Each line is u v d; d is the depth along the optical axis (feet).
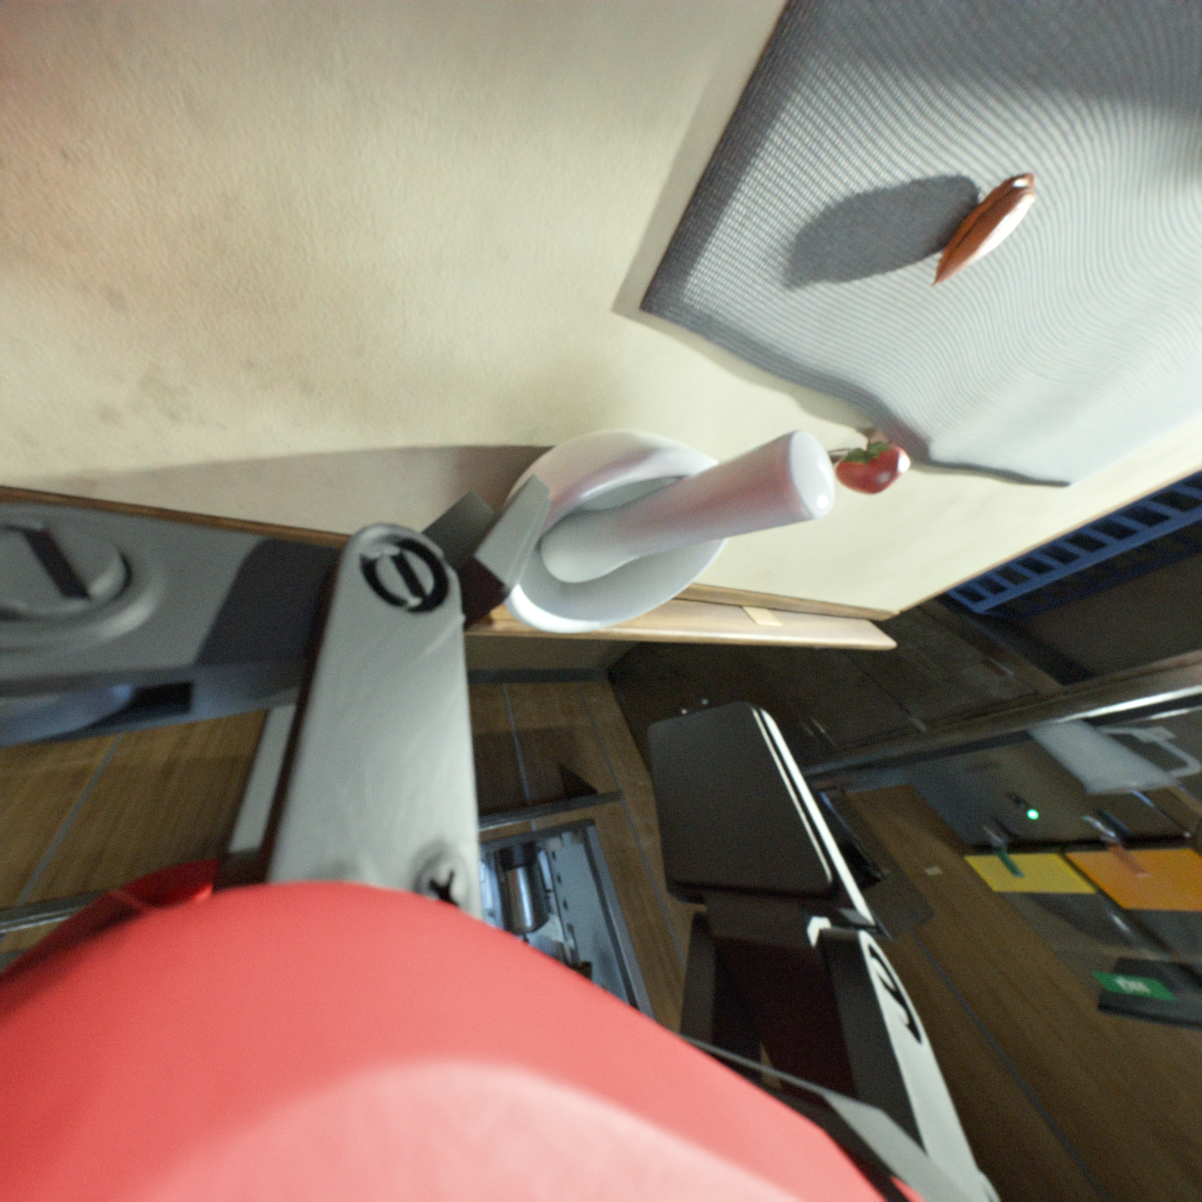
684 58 0.227
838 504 0.651
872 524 0.730
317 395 0.344
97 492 0.380
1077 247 0.362
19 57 0.188
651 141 0.253
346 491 0.436
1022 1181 3.414
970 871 3.884
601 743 6.343
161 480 0.382
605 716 6.843
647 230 0.292
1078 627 3.425
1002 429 0.561
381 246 0.270
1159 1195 2.857
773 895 0.180
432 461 0.425
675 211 0.285
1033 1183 3.361
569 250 0.292
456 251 0.280
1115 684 2.381
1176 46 0.262
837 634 1.061
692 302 0.336
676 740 0.280
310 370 0.326
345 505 0.452
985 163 0.294
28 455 0.339
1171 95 0.283
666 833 0.236
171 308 0.276
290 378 0.328
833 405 0.469
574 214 0.276
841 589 0.974
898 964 4.311
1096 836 2.835
